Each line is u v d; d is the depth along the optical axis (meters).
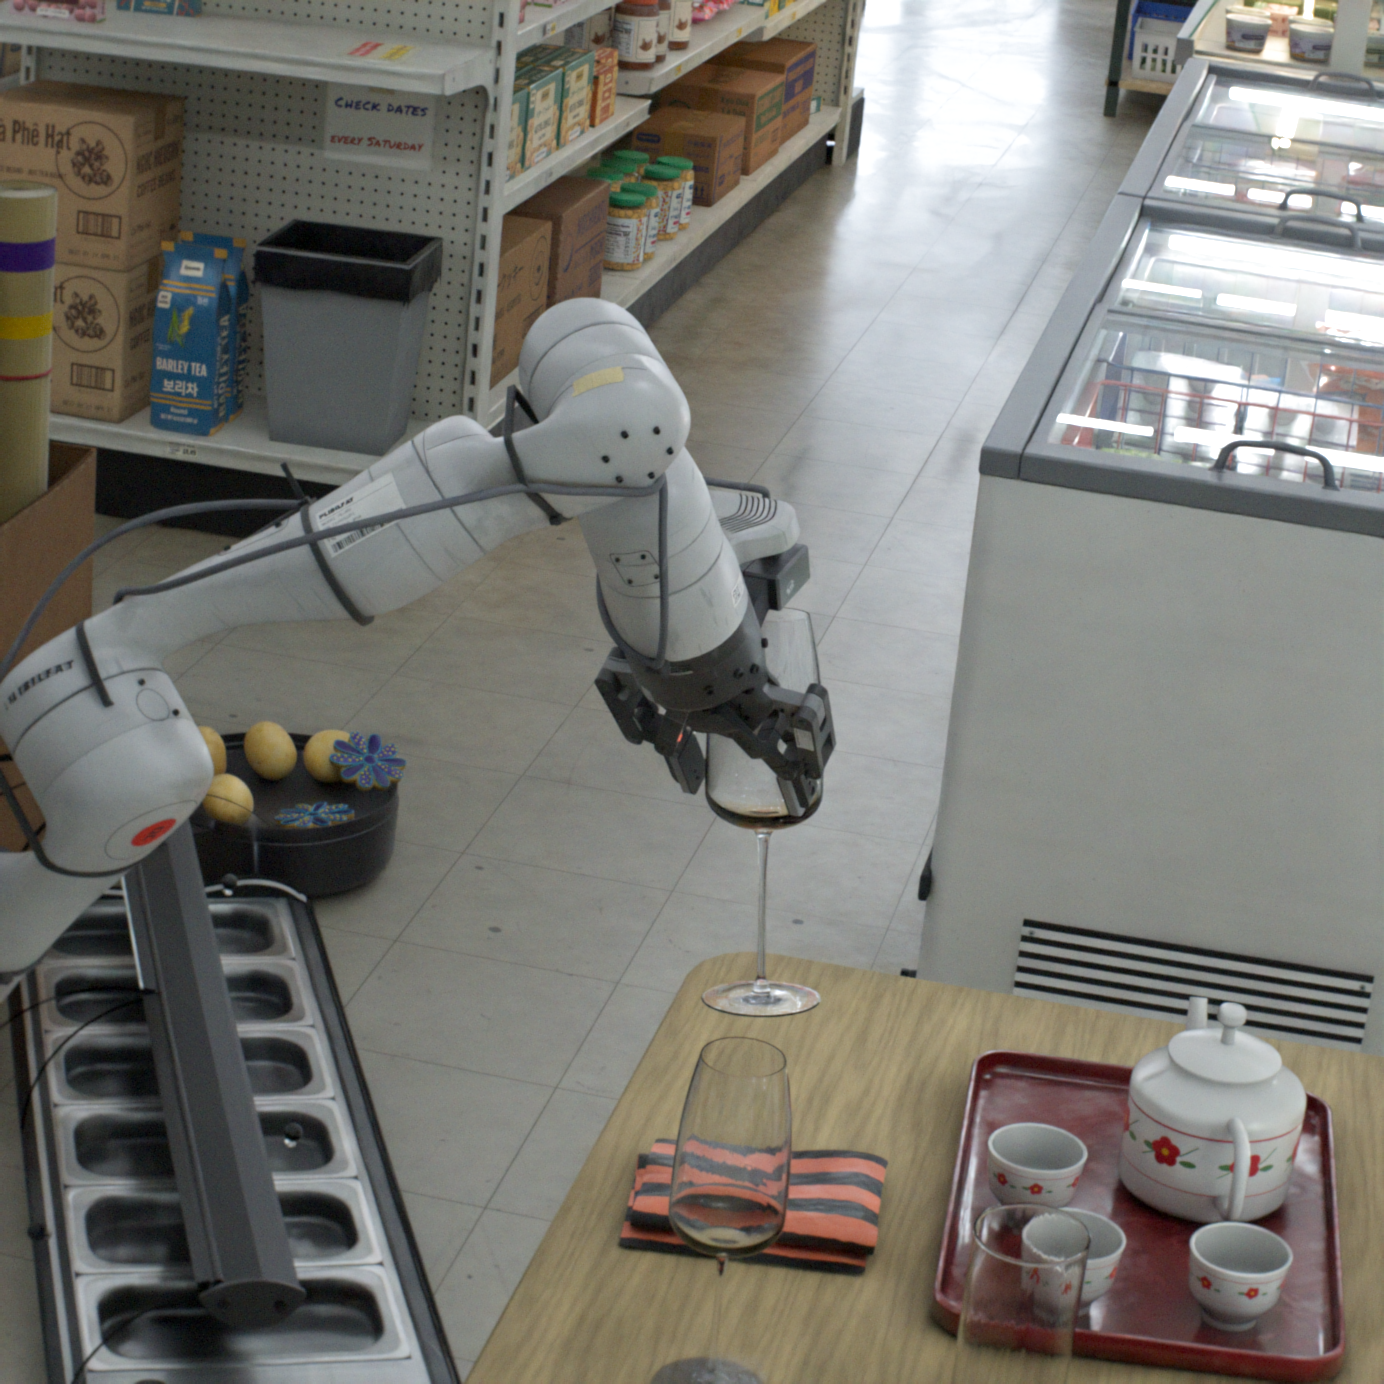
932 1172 2.145
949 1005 2.397
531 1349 1.877
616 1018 3.903
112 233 5.348
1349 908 3.536
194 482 5.462
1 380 3.958
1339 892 3.532
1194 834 3.543
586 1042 3.832
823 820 4.577
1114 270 4.477
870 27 11.896
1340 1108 2.296
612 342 1.539
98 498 5.506
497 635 5.163
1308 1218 2.123
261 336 5.682
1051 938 3.601
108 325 5.399
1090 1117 2.235
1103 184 9.408
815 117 8.964
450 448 1.534
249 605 1.549
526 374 1.559
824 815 4.595
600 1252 1.996
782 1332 1.928
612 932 4.140
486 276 5.550
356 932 4.049
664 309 7.310
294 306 5.347
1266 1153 2.084
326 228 5.511
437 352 5.630
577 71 6.159
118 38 5.215
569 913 4.181
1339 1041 3.579
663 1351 1.892
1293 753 3.493
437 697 4.870
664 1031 2.305
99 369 5.427
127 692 1.534
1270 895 3.548
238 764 4.282
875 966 4.129
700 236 7.455
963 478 6.308
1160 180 5.075
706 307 7.424
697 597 1.634
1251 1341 1.962
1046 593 3.490
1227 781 3.517
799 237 8.253
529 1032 3.840
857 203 8.747
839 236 8.316
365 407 5.401
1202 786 3.524
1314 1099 2.264
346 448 5.436
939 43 11.700
